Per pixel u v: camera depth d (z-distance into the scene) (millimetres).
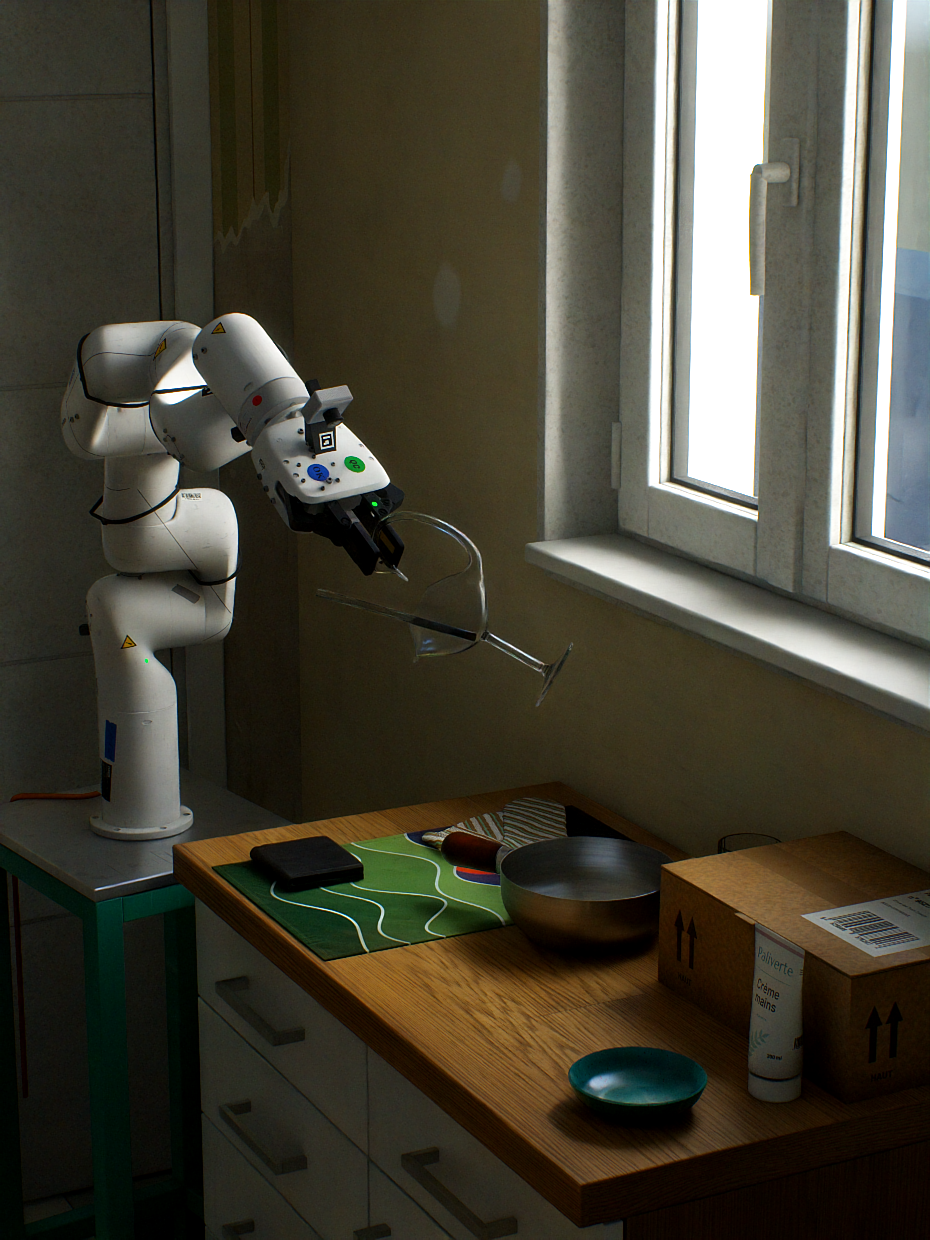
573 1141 2095
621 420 2988
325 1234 2598
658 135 2854
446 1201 2229
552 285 2952
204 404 2422
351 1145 2507
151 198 3487
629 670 2879
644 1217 2058
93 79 3412
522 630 3103
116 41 3415
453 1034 2307
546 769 3089
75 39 3388
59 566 3545
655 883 2587
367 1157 2477
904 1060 2182
